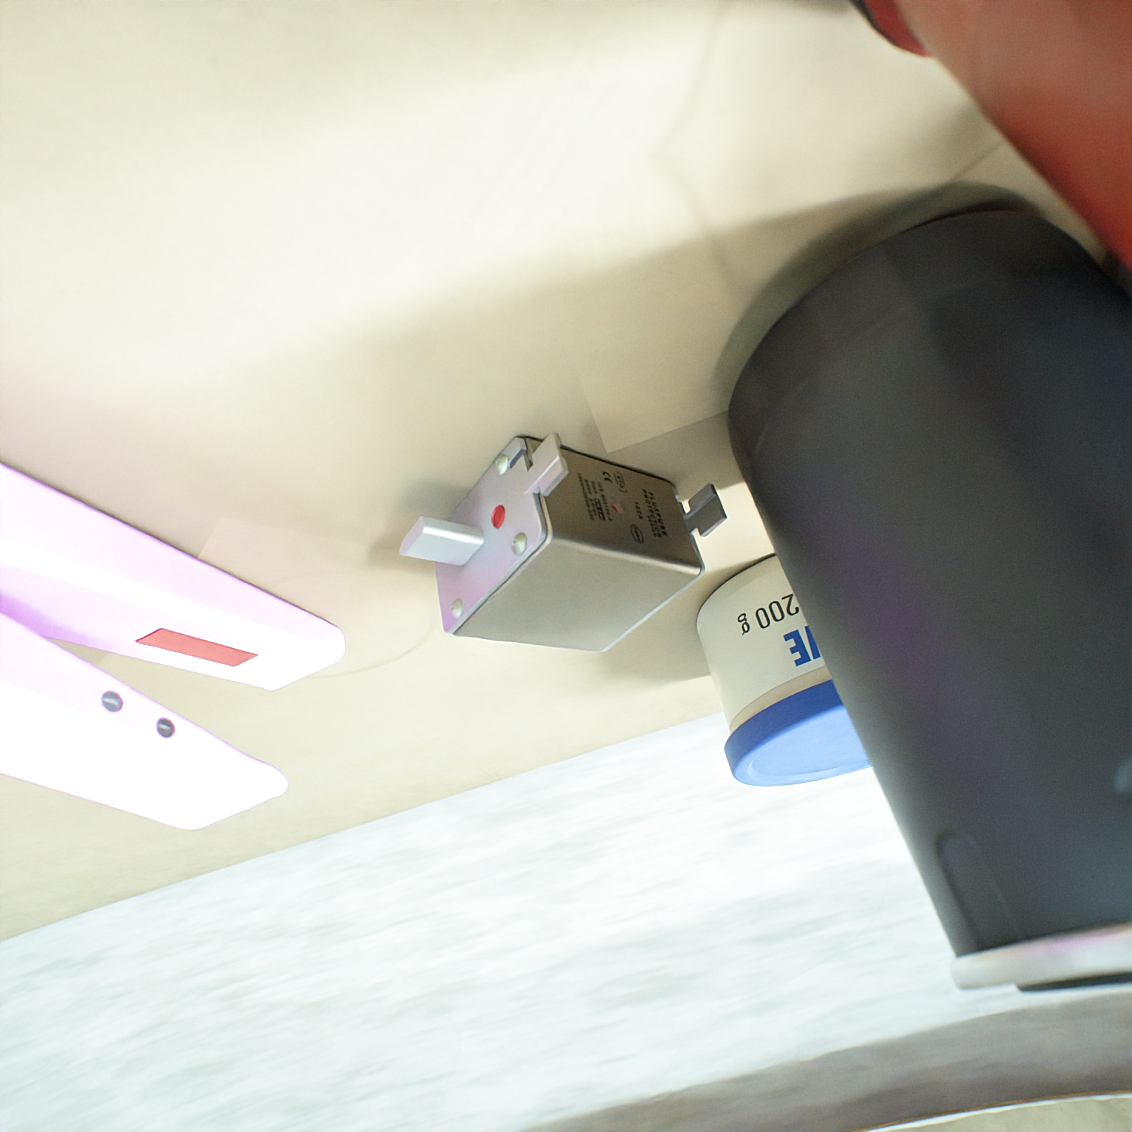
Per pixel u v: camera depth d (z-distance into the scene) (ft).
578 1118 1.059
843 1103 0.993
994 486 0.367
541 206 0.422
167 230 0.389
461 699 0.954
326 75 0.347
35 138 0.346
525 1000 1.143
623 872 1.190
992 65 0.256
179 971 1.303
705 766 1.231
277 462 0.541
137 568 0.543
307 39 0.334
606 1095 1.063
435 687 0.907
